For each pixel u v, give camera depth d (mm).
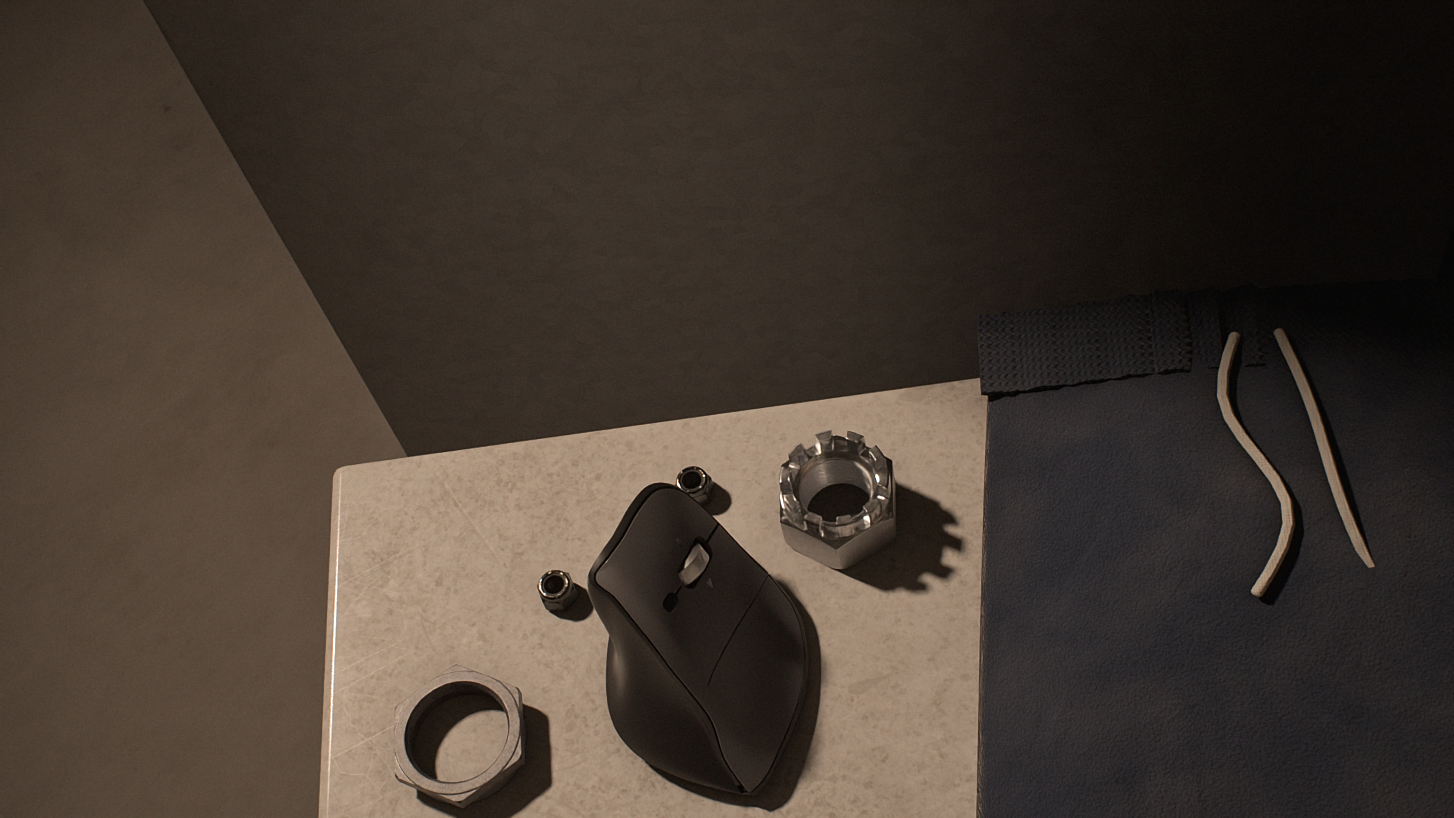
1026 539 724
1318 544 687
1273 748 654
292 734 1726
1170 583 690
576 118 913
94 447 1926
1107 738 664
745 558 737
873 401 794
